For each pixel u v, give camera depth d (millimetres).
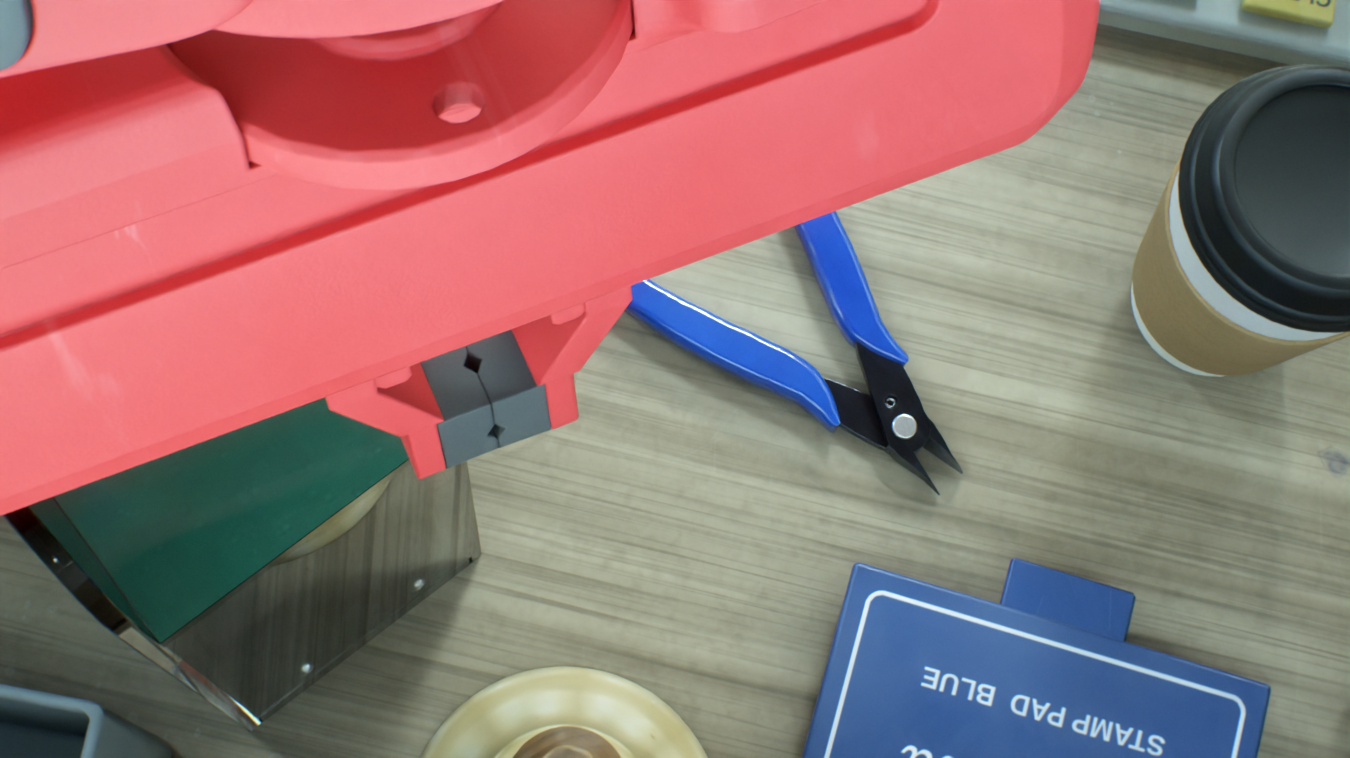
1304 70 527
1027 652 576
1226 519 607
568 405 375
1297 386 618
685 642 590
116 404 310
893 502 603
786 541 598
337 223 301
